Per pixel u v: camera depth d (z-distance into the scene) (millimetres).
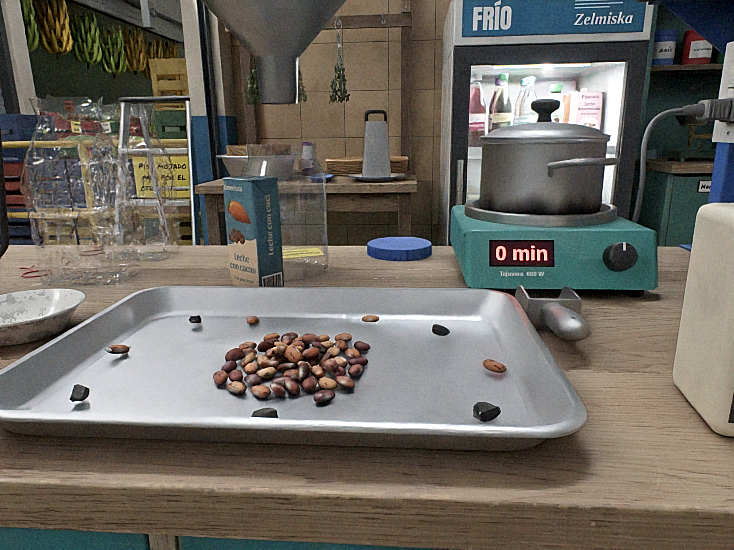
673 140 2250
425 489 257
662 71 2022
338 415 323
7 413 285
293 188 1817
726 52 644
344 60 2303
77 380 375
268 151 1869
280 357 394
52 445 299
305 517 260
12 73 4012
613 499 248
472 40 1653
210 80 2184
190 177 2487
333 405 335
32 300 507
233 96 2366
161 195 3175
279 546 302
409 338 442
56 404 342
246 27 559
